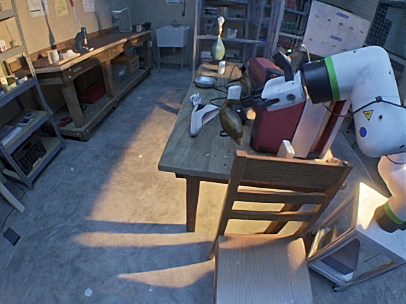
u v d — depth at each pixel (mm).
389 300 699
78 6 1867
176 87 3011
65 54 1281
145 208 1322
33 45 1408
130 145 1850
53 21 1564
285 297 552
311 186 622
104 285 871
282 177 561
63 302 737
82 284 848
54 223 1120
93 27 2319
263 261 673
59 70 1209
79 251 1004
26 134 1209
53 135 1860
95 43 1906
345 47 1543
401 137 228
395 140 232
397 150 245
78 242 1050
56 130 1574
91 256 995
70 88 1455
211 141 760
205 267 1022
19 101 1402
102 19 2469
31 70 1139
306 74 342
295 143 663
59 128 1714
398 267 486
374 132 256
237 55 3817
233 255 696
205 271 1002
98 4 2247
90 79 2584
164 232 1189
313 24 1483
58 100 1993
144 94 2771
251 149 735
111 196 1372
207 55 3512
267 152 710
